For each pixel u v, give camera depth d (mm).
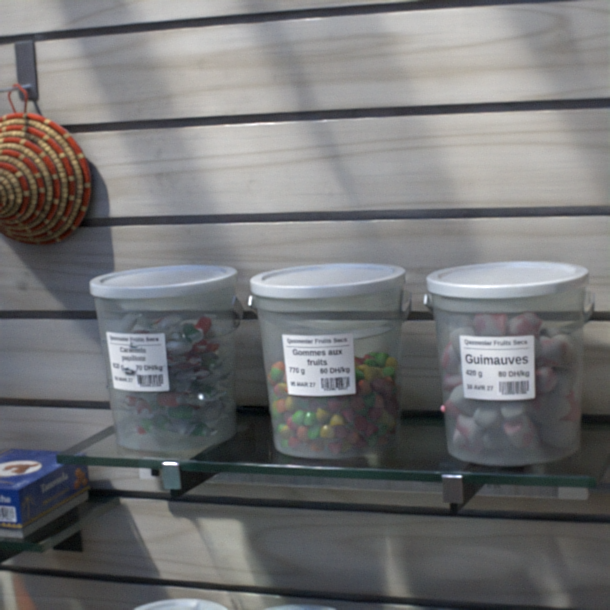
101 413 1675
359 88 1489
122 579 1722
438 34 1448
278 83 1520
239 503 1643
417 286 1506
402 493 1556
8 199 1566
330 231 1530
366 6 1481
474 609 1562
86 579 1730
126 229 1619
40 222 1610
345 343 1357
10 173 1569
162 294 1409
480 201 1464
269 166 1542
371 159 1499
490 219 1464
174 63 1560
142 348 1428
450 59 1448
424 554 1559
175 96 1567
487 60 1434
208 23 1548
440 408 1522
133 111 1588
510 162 1445
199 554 1663
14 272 1684
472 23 1433
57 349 1681
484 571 1537
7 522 1547
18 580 1766
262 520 1624
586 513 1484
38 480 1572
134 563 1698
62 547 1728
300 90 1513
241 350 1594
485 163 1455
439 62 1453
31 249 1669
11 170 1570
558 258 1446
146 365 1431
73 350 1674
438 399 1521
